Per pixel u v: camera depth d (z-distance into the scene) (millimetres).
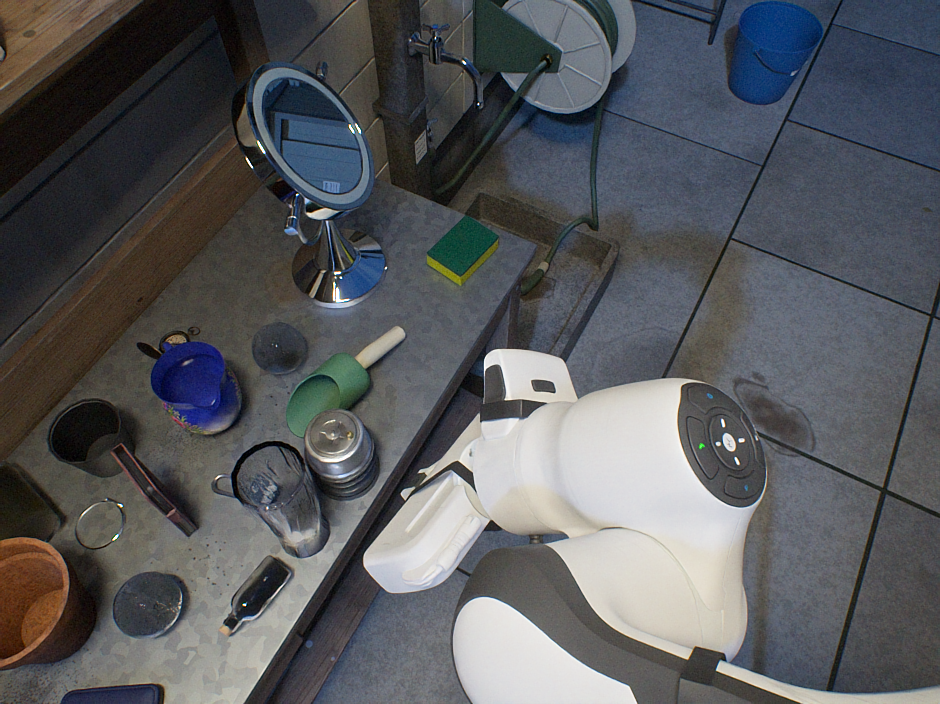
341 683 1623
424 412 1045
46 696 862
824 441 1906
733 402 411
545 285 2125
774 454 1890
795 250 2229
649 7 2846
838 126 2501
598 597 356
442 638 1668
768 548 1766
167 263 1143
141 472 842
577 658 329
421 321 1124
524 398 503
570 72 1909
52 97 863
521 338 2034
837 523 1796
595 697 322
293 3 1263
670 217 2299
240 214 1239
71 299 1018
